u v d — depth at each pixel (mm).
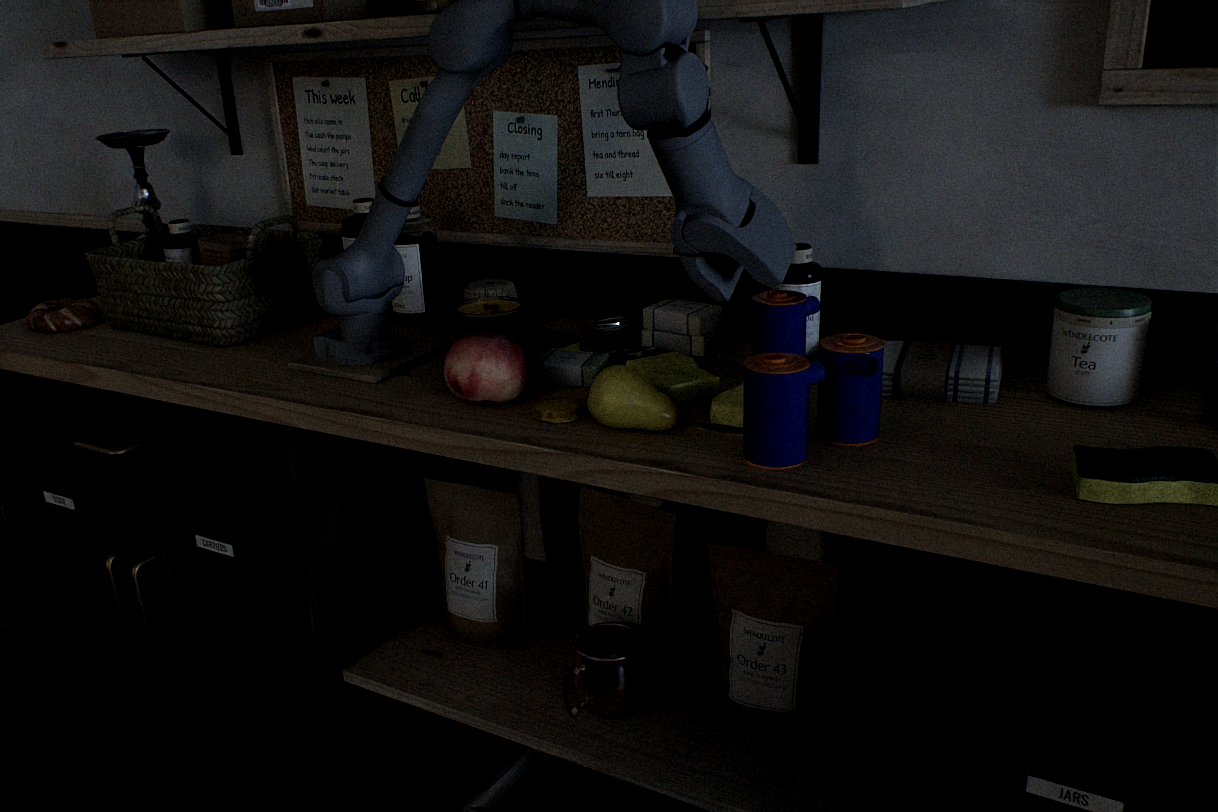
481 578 1486
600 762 1289
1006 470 1003
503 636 1514
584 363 1294
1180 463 932
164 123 1937
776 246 1160
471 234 1629
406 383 1363
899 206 1291
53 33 2019
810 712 1276
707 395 1222
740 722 1305
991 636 943
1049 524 901
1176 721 880
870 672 1043
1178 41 1078
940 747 1006
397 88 1618
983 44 1185
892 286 1310
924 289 1291
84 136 2070
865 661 1042
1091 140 1159
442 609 1635
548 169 1523
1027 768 966
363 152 1695
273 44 1448
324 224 1786
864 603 1462
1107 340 1092
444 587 1532
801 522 996
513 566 1484
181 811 1841
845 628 1491
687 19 1055
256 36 1460
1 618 2326
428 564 1637
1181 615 851
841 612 1486
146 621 1627
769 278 1161
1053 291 1214
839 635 1494
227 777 1735
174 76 1883
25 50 2080
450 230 1654
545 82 1481
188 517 1542
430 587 1650
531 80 1492
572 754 1311
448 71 1187
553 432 1172
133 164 1823
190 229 1719
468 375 1227
